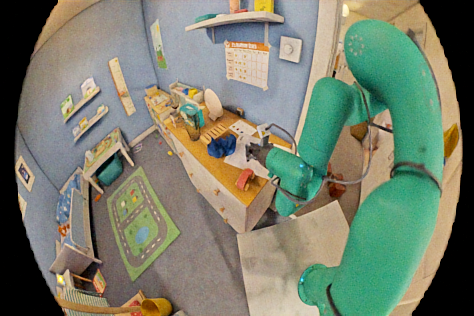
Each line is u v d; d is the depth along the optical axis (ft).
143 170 5.120
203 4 1.737
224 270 2.871
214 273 2.808
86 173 3.115
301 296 0.736
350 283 0.196
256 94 2.259
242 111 2.694
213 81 2.886
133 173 4.999
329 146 0.704
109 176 4.369
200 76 3.130
